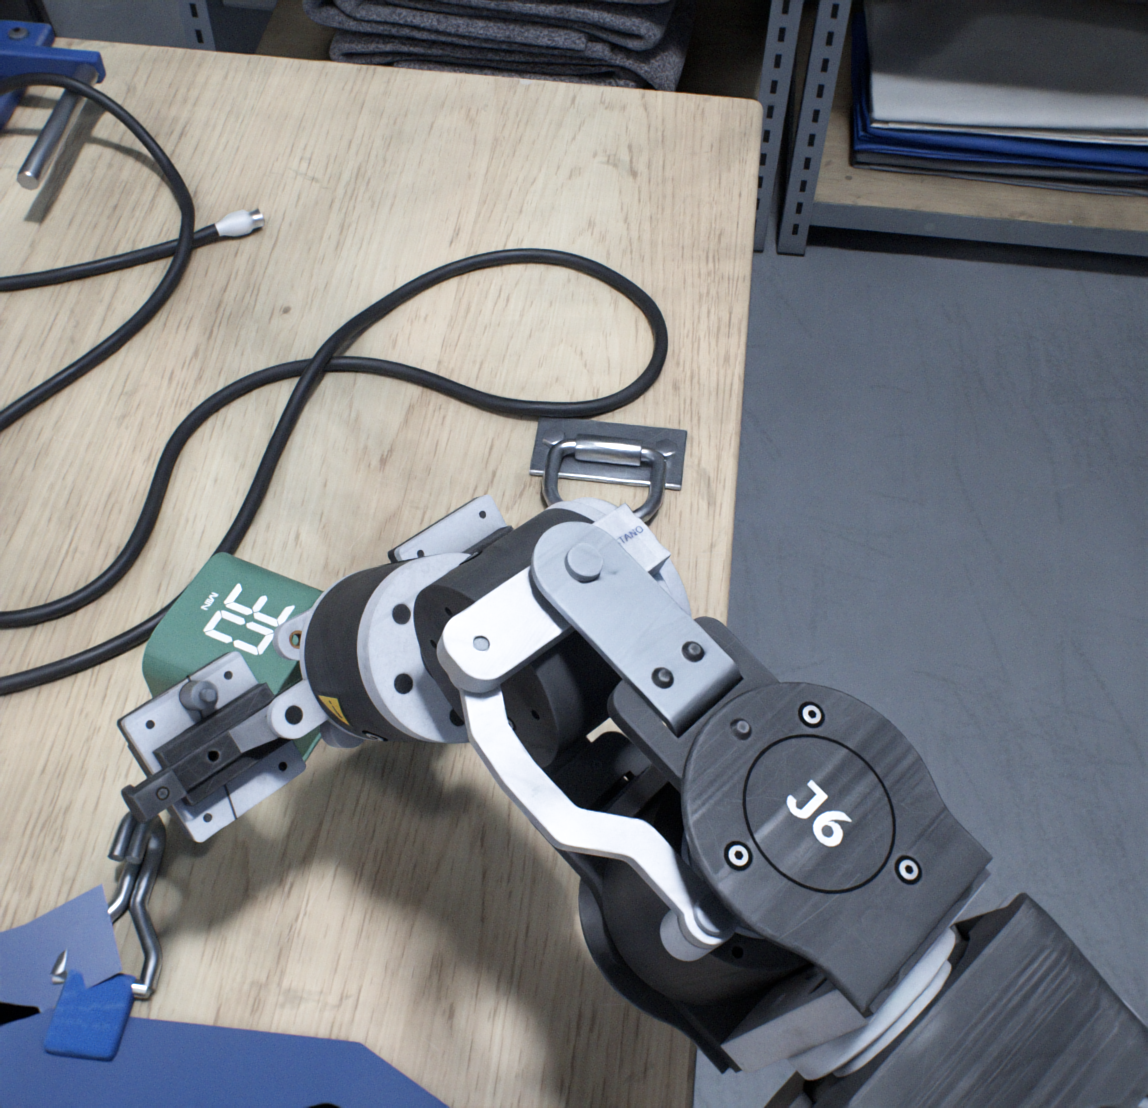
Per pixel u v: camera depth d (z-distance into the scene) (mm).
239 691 459
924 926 321
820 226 2102
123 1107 477
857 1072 328
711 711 335
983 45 2037
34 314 707
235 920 520
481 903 526
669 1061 492
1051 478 1816
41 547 620
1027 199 1993
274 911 522
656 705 329
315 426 666
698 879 329
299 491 642
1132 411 1889
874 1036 331
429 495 642
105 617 599
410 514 636
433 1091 485
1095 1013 332
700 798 320
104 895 511
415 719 407
